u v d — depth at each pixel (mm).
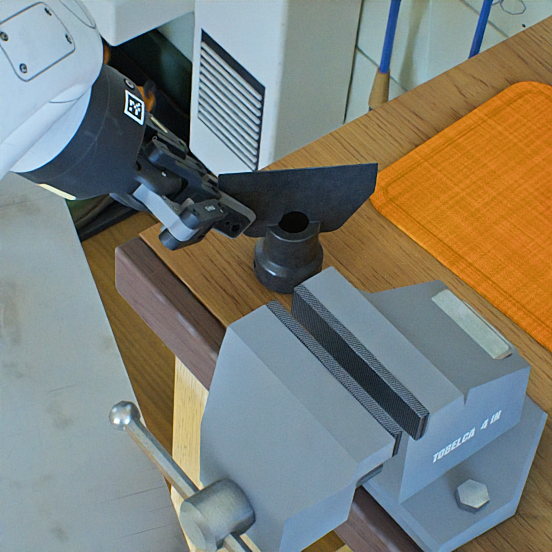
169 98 2353
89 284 1174
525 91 1102
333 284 816
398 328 830
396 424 760
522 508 886
